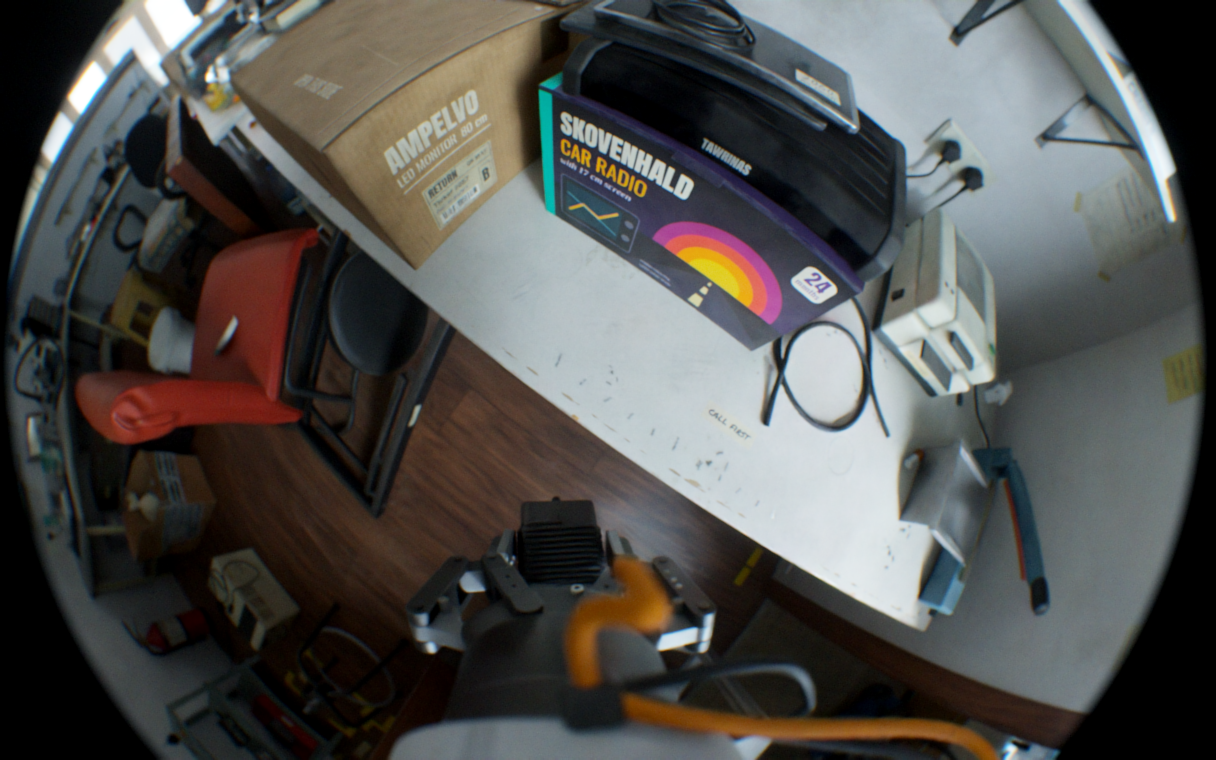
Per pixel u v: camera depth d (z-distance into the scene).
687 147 0.237
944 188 0.403
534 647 0.073
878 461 0.405
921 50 0.236
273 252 0.616
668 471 0.376
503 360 0.386
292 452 0.942
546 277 0.414
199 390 0.348
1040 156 0.174
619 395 0.390
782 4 0.332
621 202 0.332
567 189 0.365
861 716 0.693
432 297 0.394
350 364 0.814
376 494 0.852
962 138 0.294
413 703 0.509
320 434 0.977
